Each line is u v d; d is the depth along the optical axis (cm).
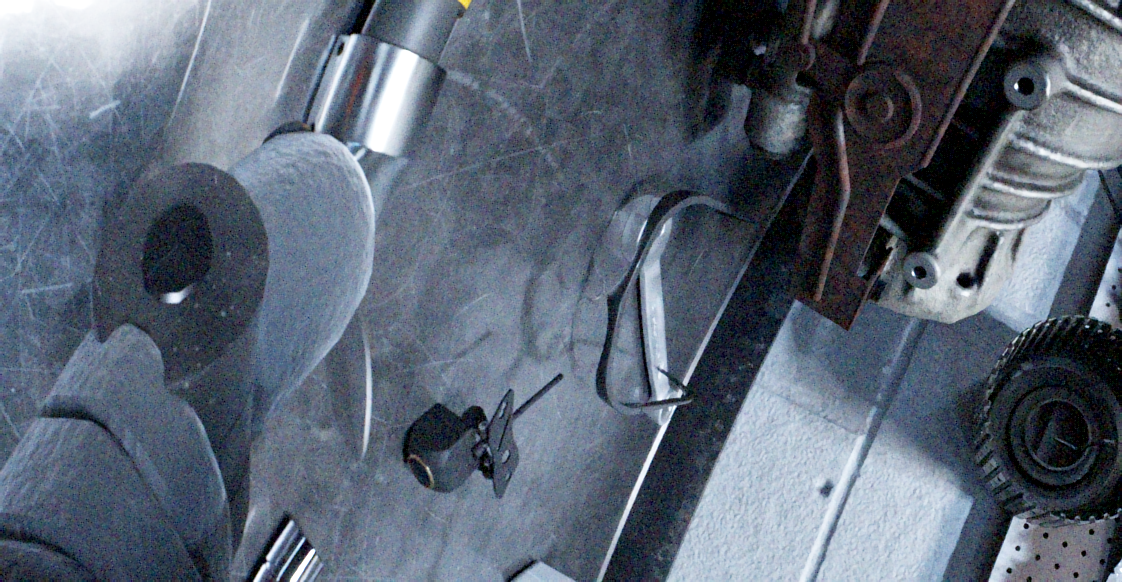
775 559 65.4
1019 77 32.4
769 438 67.4
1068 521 58.1
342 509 19.4
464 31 17.3
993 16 29.4
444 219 21.6
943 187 41.4
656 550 61.3
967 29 30.2
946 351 73.6
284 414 14.1
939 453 71.5
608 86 29.9
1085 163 42.3
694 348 63.9
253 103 7.2
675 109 38.6
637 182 38.4
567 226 32.5
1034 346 70.0
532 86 23.7
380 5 10.4
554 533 45.6
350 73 10.4
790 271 69.6
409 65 12.0
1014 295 76.7
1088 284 79.3
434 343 24.1
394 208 17.9
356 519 20.7
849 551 67.5
